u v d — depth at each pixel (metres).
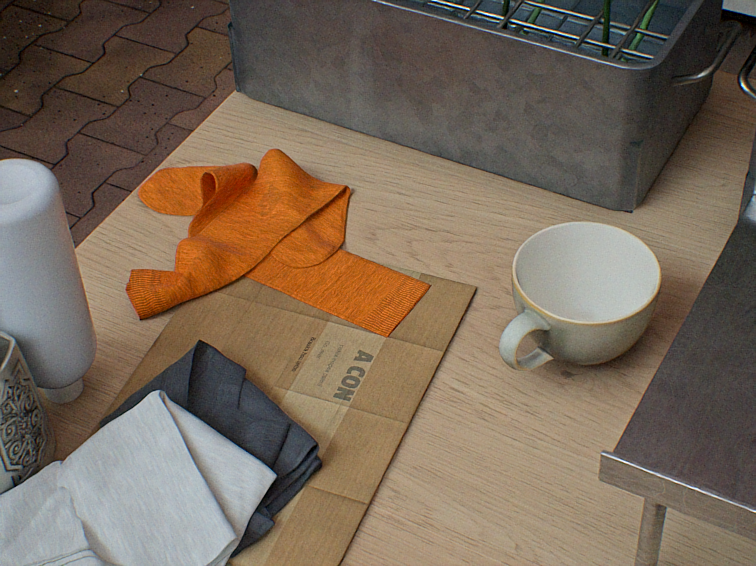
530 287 1.048
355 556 0.926
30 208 0.890
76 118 2.767
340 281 1.105
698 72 1.101
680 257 1.118
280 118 1.269
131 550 0.924
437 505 0.953
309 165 1.219
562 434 0.993
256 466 0.943
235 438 0.982
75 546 0.921
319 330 1.070
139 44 2.942
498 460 0.979
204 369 1.024
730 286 0.918
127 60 2.902
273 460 0.966
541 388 1.025
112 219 1.179
